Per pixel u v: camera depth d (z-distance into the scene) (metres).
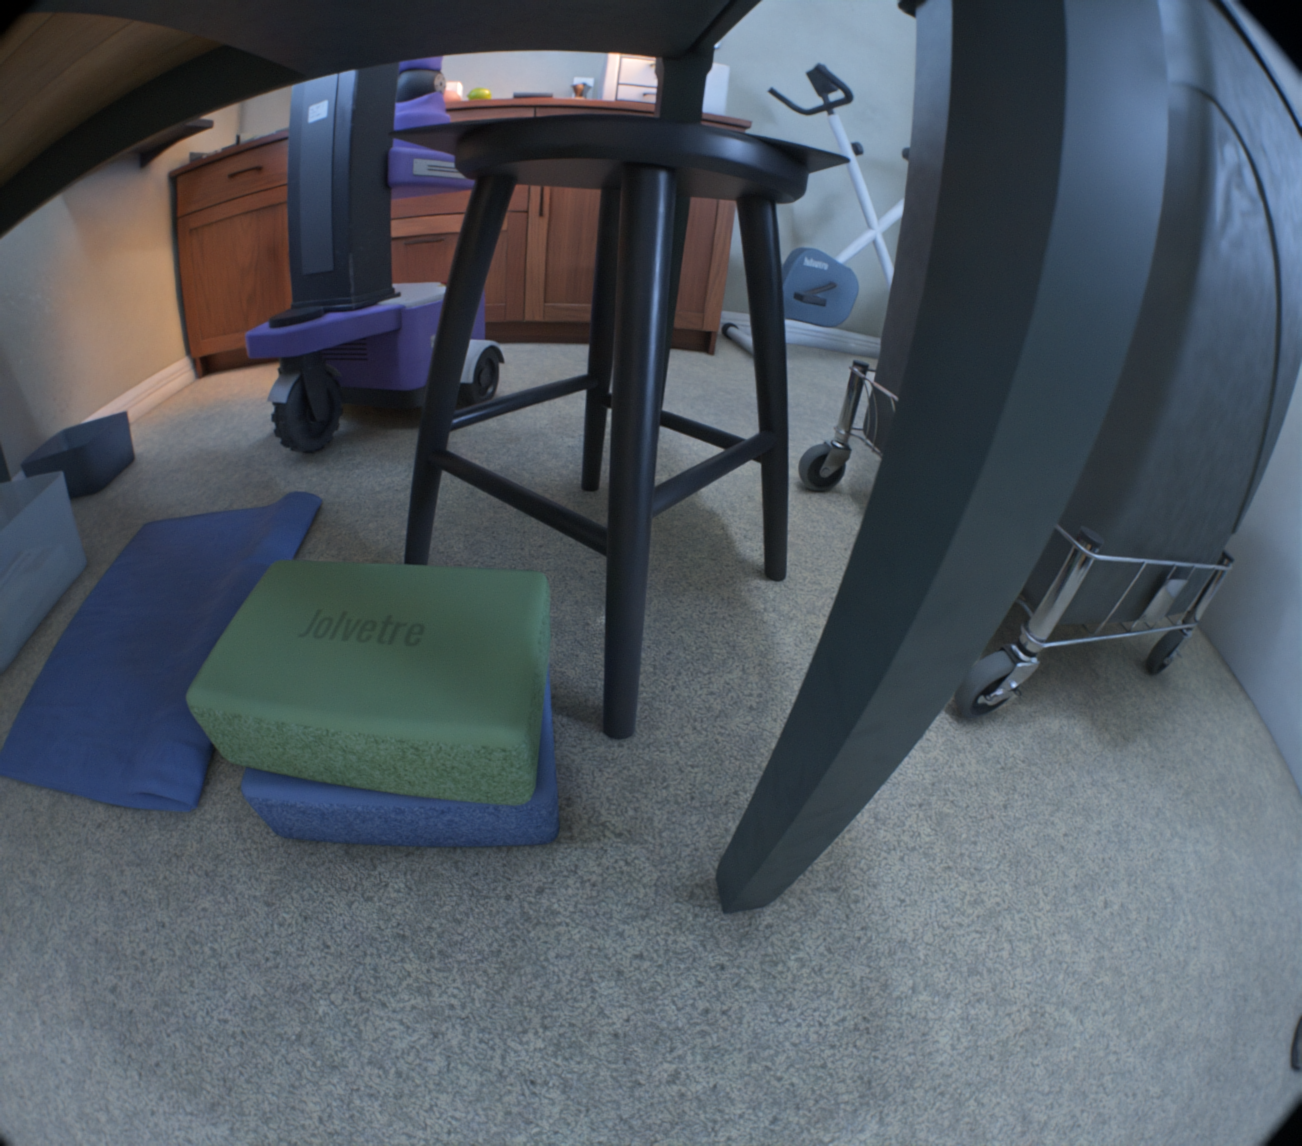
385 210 0.692
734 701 0.480
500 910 0.309
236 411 1.022
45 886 0.189
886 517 0.153
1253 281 0.165
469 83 1.193
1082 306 0.081
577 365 1.337
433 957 0.273
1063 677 0.531
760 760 0.429
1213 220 0.147
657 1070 0.229
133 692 0.373
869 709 0.166
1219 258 0.167
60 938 0.164
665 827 0.374
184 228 0.963
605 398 0.638
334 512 0.678
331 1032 0.213
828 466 0.814
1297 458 0.368
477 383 0.980
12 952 0.117
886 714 0.171
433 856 0.333
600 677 0.490
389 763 0.263
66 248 0.535
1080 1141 0.114
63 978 0.139
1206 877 0.271
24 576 0.416
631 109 1.042
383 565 0.353
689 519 0.732
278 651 0.276
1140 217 0.063
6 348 0.450
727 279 1.803
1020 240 0.080
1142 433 0.290
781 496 0.558
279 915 0.268
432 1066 0.213
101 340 0.803
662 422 0.602
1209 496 0.325
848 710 0.177
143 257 0.867
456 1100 0.197
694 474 0.411
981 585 0.135
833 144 1.448
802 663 0.526
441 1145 0.169
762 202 0.362
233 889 0.271
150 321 1.002
